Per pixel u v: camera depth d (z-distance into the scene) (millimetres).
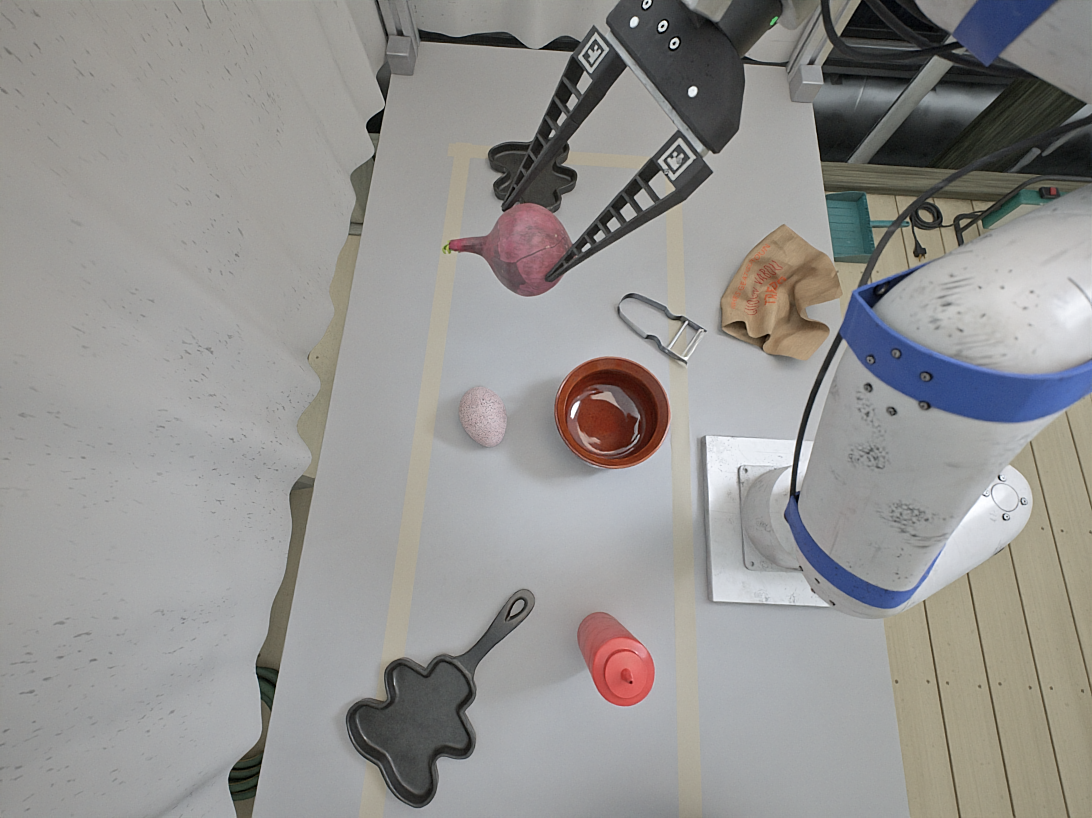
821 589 328
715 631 565
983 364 174
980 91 2119
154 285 358
